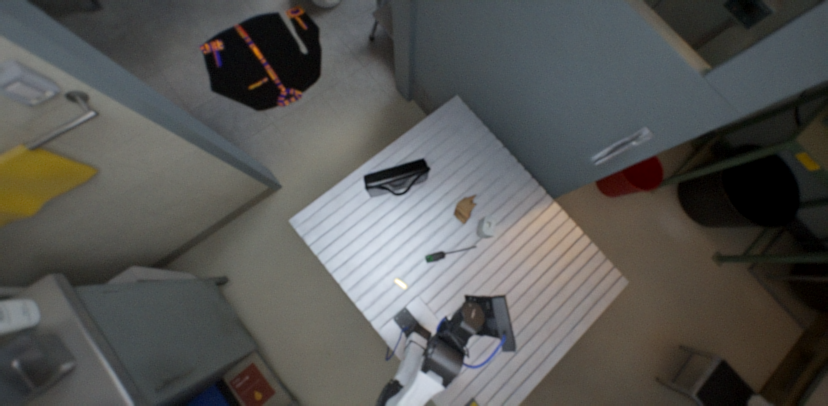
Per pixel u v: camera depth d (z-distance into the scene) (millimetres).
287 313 1700
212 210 1549
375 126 1987
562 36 845
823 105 1388
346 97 2009
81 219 1058
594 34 769
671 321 1912
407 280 1108
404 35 1484
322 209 1131
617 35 726
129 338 938
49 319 816
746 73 583
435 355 555
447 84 1536
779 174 1889
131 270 1327
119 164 981
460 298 1114
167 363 993
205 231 1671
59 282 847
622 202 2051
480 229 1110
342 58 2067
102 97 789
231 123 1895
